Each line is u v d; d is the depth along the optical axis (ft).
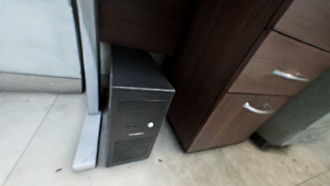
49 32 1.750
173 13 1.814
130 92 0.915
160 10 1.738
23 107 1.838
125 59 1.327
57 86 2.157
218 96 1.320
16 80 1.939
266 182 1.957
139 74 1.122
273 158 2.435
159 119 1.229
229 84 1.208
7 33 1.651
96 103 1.769
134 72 1.126
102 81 2.617
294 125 2.122
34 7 1.586
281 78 1.399
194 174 1.705
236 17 1.179
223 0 1.324
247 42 1.073
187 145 1.791
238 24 1.156
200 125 1.554
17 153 1.389
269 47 1.035
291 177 2.190
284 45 1.081
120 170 1.489
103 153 1.592
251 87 1.317
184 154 1.910
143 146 1.433
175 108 2.132
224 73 1.257
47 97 2.092
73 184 1.289
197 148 1.859
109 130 1.087
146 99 1.010
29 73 1.959
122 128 1.126
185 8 1.830
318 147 3.241
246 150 2.392
